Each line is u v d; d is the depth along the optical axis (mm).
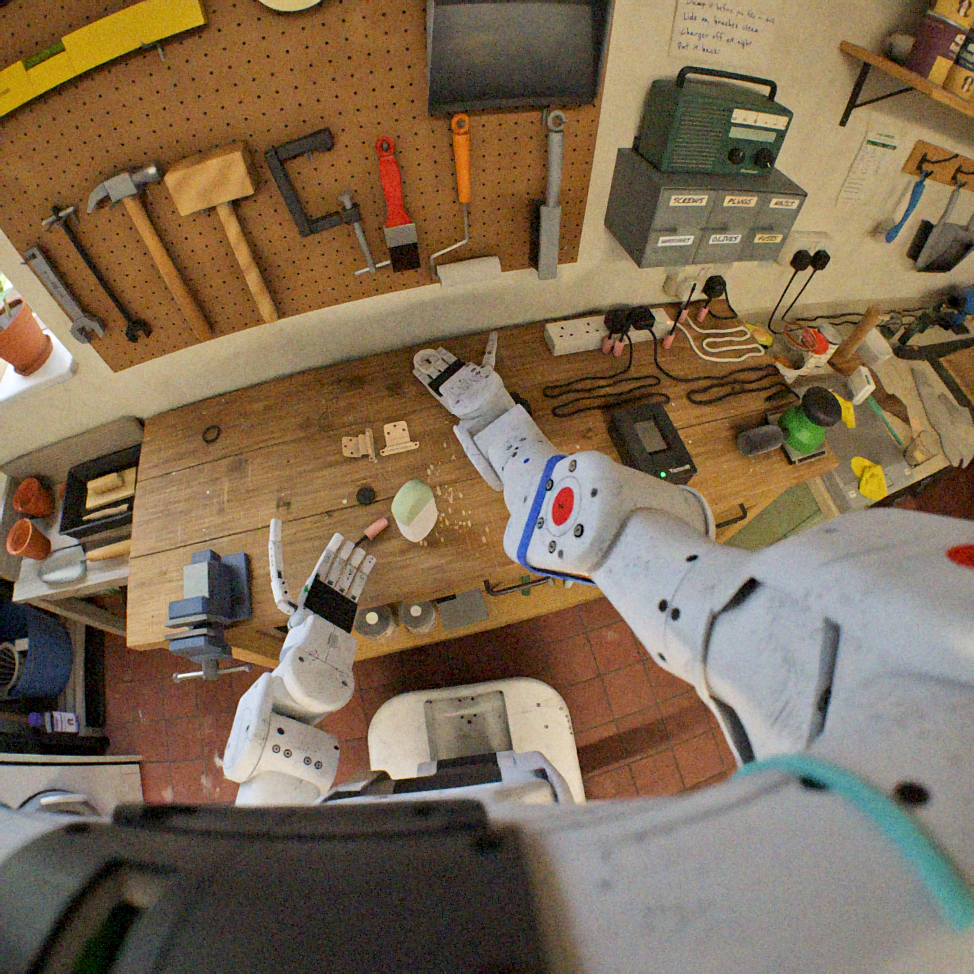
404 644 1300
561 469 352
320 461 798
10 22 220
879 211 850
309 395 872
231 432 833
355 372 898
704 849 61
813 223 870
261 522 741
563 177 666
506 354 915
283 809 100
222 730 1327
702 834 65
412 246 681
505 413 607
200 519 743
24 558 795
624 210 705
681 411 847
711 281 920
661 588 248
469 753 1139
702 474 780
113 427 824
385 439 819
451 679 1440
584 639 1499
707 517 337
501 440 566
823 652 145
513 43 430
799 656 154
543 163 637
